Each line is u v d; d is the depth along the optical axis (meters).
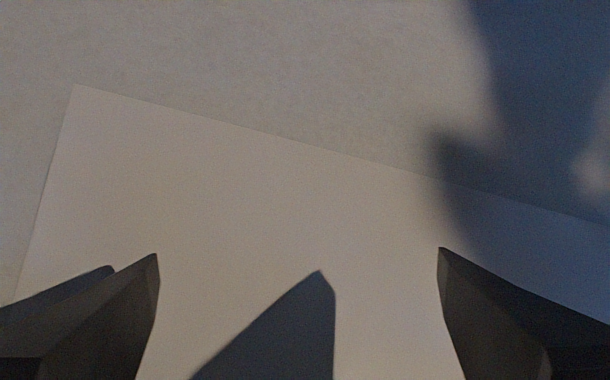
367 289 0.262
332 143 0.279
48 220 0.239
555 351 0.146
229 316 0.245
